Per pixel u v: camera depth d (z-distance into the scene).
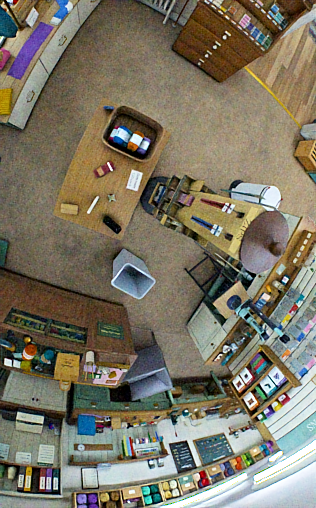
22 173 1.614
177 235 2.368
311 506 0.168
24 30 0.789
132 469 1.803
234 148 2.121
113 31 1.263
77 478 1.416
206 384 3.848
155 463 1.997
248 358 2.113
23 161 1.573
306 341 1.579
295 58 1.760
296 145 2.329
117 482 1.554
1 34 0.658
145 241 2.283
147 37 1.370
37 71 1.059
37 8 0.726
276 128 2.147
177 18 1.236
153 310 2.724
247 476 1.381
